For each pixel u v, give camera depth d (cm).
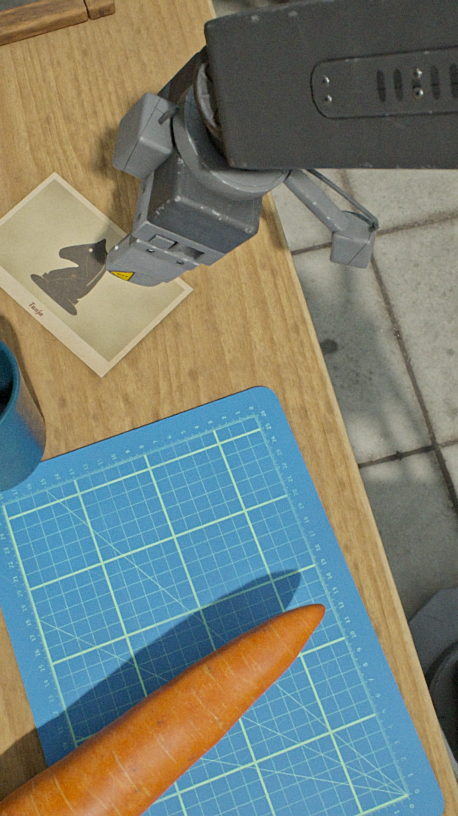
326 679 60.7
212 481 64.9
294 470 65.1
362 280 166.7
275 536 63.7
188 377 67.6
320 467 65.5
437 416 158.6
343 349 162.5
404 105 34.5
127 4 78.2
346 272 167.2
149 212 52.2
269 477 65.0
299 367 67.9
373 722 59.8
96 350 68.1
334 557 63.2
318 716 60.0
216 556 63.2
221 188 50.7
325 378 67.7
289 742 59.5
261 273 70.3
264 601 62.3
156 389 67.4
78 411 66.8
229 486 64.8
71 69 76.1
